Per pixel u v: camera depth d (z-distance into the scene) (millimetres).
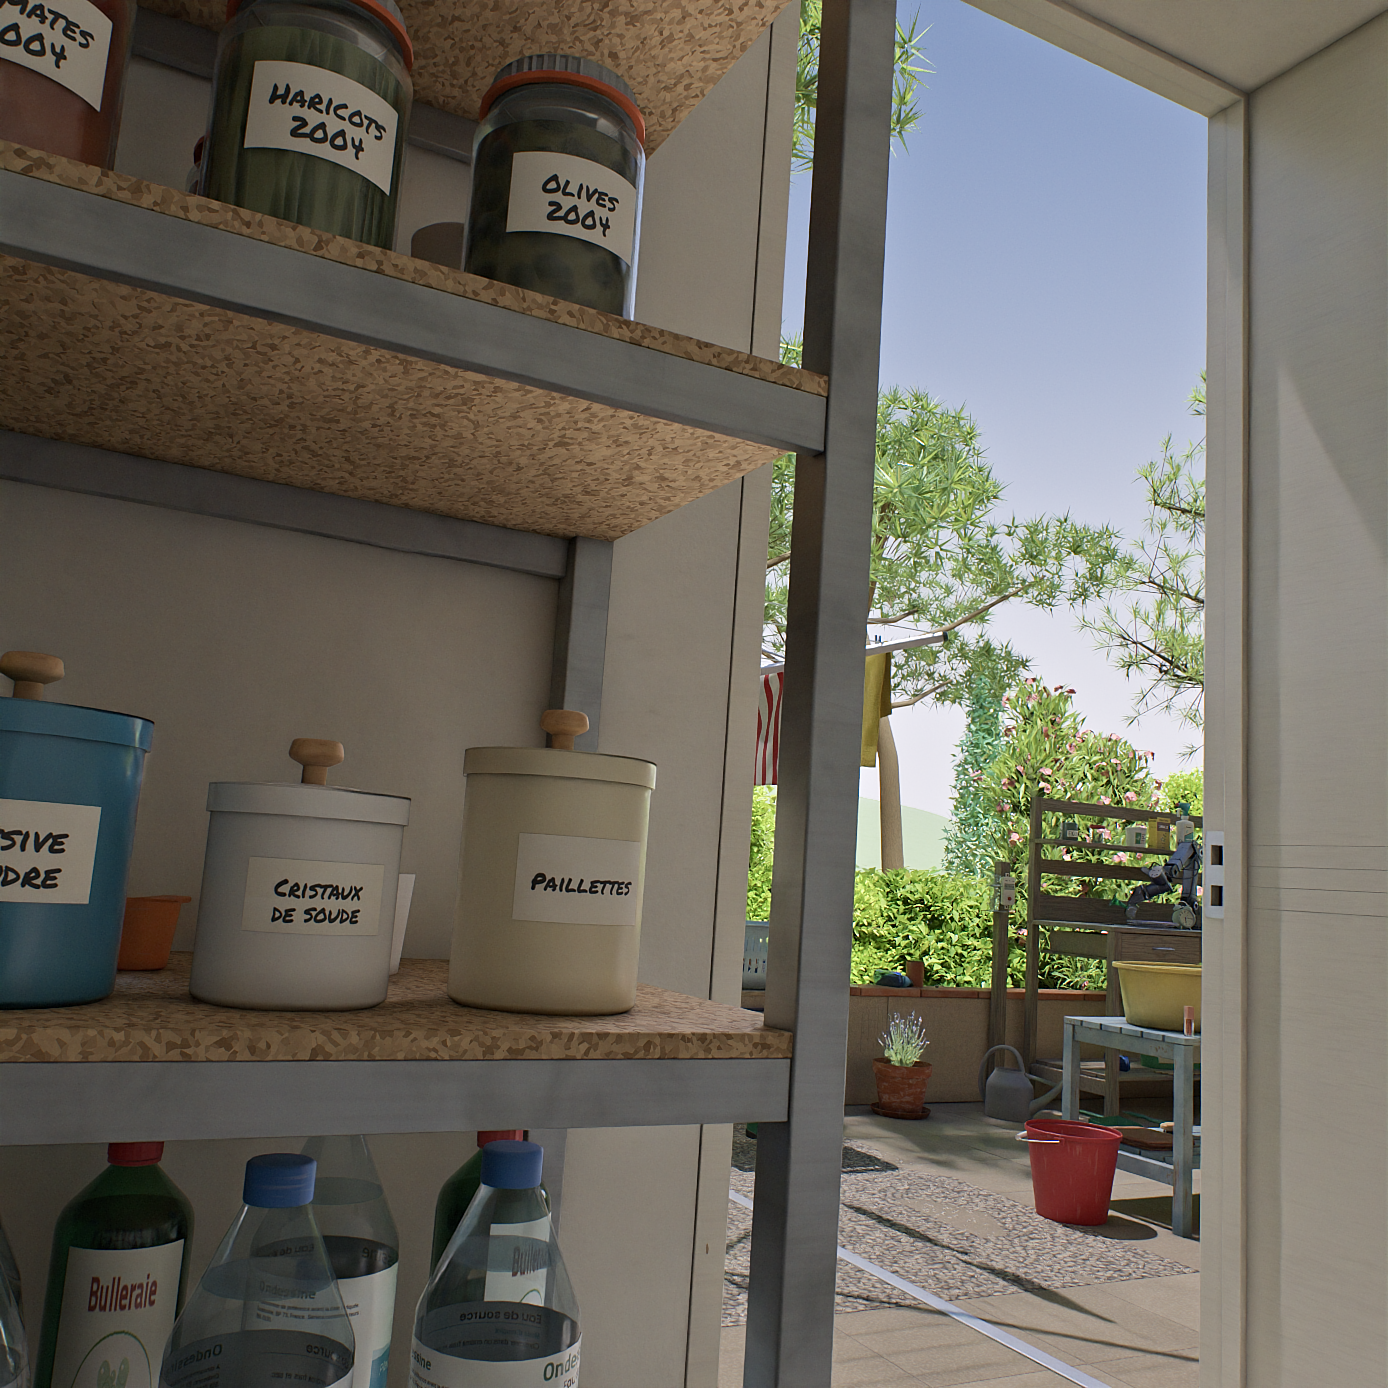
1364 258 1624
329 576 914
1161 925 5677
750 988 4443
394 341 555
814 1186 608
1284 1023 1586
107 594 844
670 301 1071
